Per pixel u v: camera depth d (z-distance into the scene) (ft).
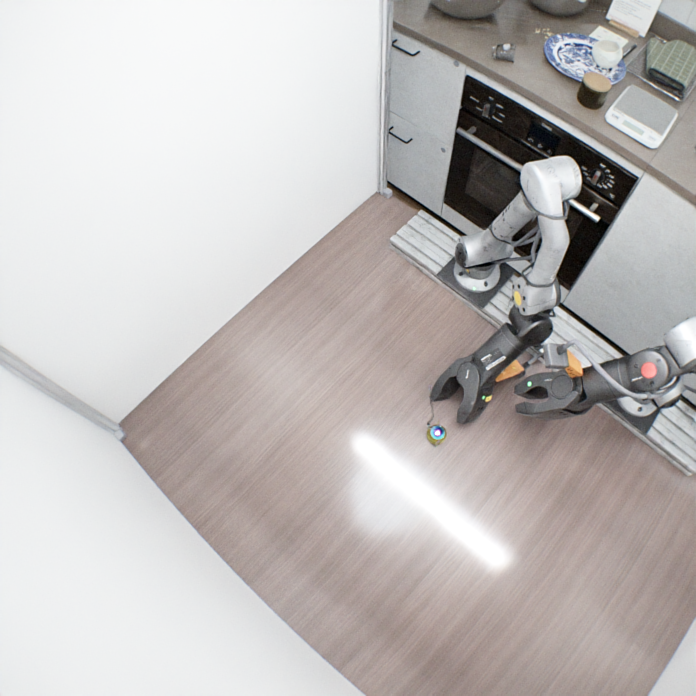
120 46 1.793
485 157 6.270
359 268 4.039
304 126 3.088
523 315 3.011
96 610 1.184
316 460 3.324
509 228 2.967
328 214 4.016
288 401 3.515
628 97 4.343
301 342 3.729
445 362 3.678
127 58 1.855
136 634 1.257
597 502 3.200
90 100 1.840
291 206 3.538
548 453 3.366
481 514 3.171
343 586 2.941
